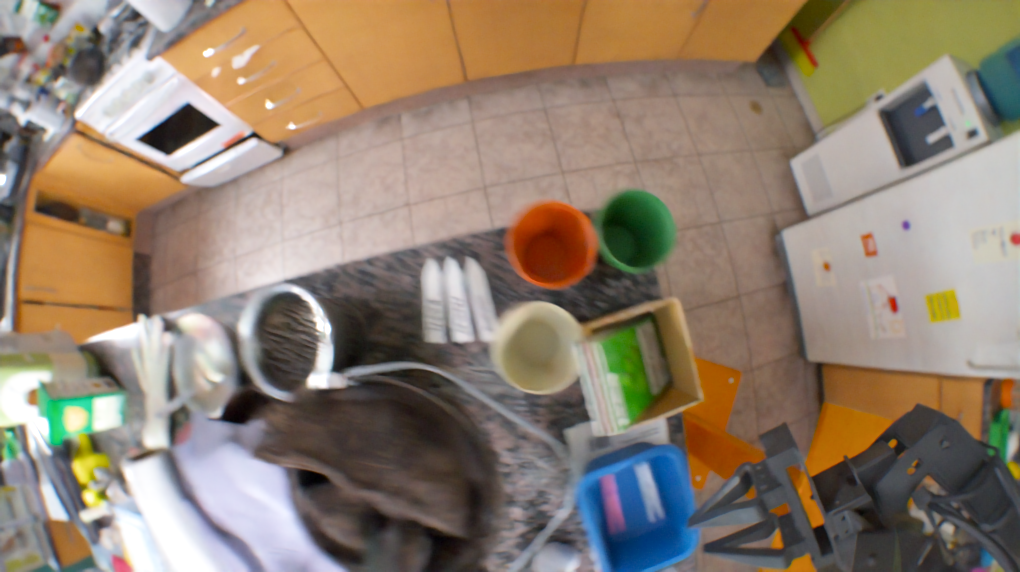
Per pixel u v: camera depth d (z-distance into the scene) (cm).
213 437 25.5
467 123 135.4
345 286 36.7
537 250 36.4
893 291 67.9
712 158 131.5
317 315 28.0
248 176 136.3
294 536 26.0
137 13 49.0
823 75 114.3
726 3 85.9
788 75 136.8
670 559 26.3
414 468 22.3
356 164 134.6
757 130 133.2
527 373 32.0
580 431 34.1
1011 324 28.7
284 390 26.4
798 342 118.9
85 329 82.3
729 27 98.4
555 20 94.6
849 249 84.6
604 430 25.5
